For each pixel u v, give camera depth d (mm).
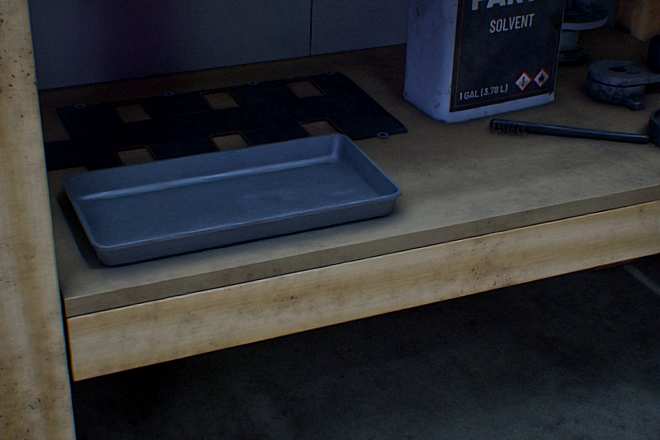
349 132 1287
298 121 1311
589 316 1696
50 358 992
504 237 1141
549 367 1580
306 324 1091
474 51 1290
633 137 1276
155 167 1152
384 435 1443
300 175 1191
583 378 1559
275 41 1489
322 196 1150
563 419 1480
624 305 1725
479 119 1334
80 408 1478
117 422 1454
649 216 1210
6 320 958
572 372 1571
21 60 862
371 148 1256
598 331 1662
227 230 1044
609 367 1583
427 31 1306
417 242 1100
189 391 1514
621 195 1179
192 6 1422
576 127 1320
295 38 1499
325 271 1071
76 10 1365
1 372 979
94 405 1484
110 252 1006
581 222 1174
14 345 972
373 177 1157
